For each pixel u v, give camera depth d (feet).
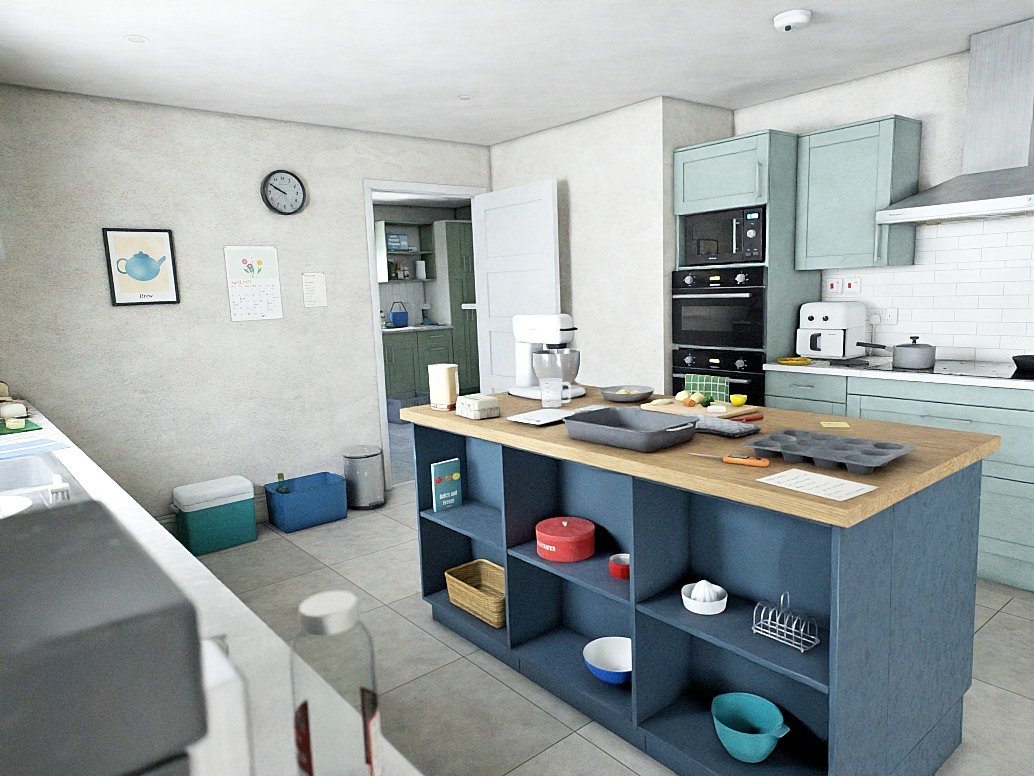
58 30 8.865
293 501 13.297
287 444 14.333
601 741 7.001
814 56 11.017
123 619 1.113
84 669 1.069
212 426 13.361
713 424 7.044
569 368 9.350
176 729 1.163
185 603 1.165
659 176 13.180
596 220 14.543
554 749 6.909
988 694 7.593
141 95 11.745
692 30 9.589
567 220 15.196
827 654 5.503
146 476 12.714
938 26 9.972
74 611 1.145
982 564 10.324
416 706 7.697
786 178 12.240
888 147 11.231
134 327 12.376
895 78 12.010
